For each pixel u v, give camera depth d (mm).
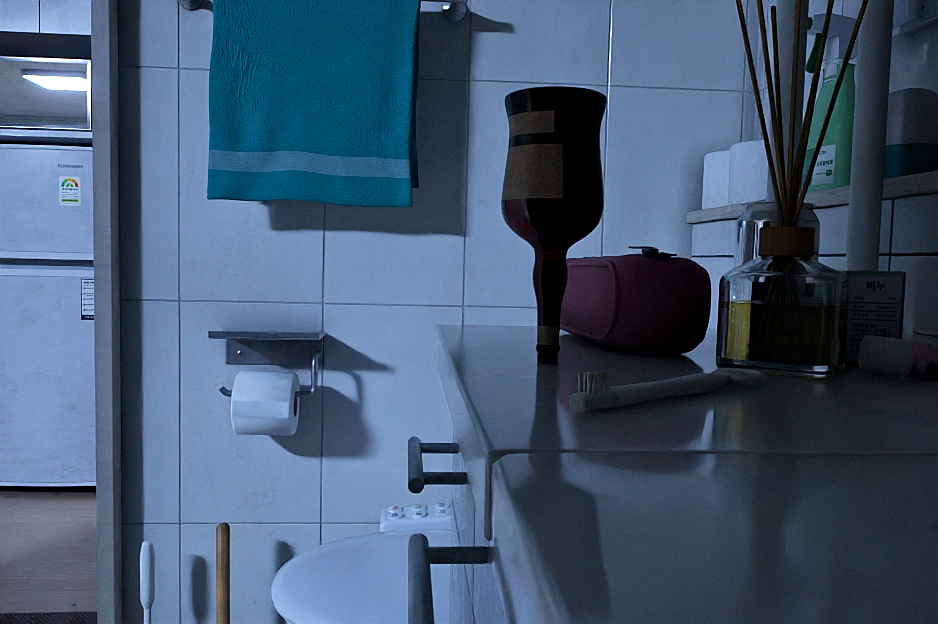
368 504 1437
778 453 270
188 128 1366
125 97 1354
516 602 187
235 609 1433
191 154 1369
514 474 232
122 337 1384
